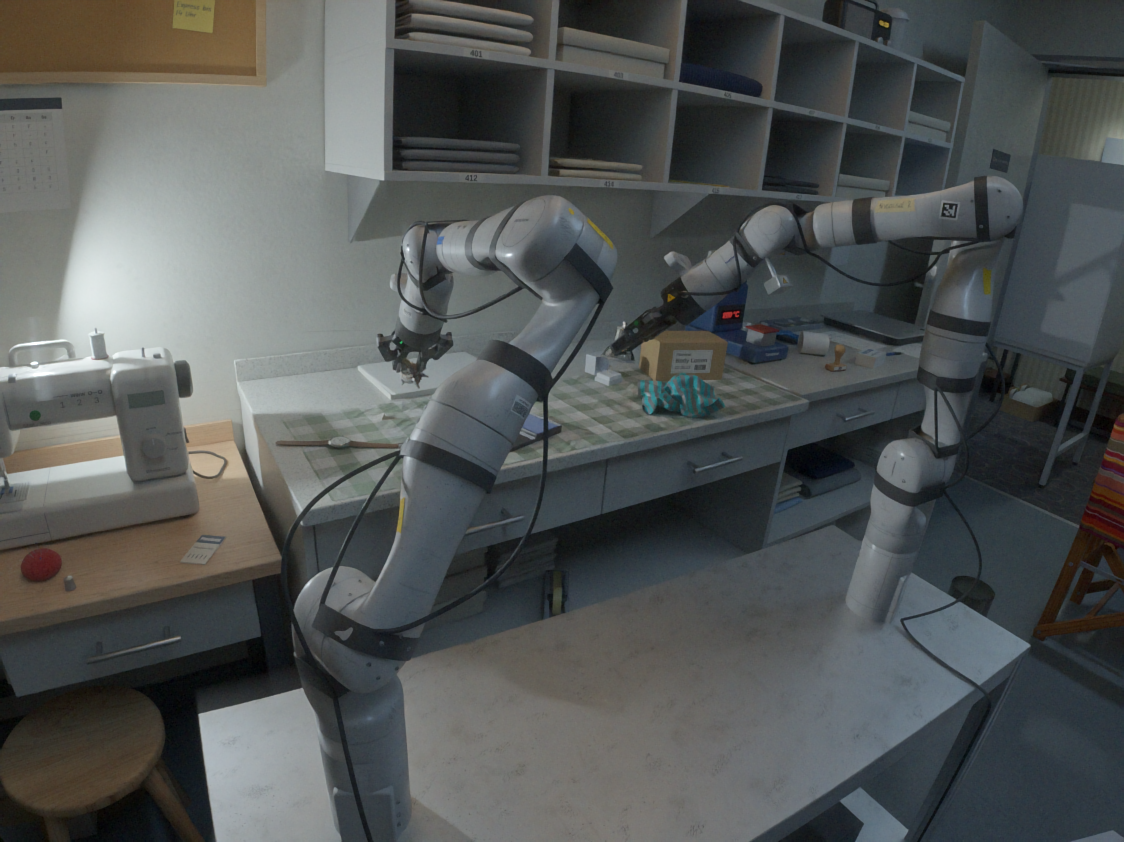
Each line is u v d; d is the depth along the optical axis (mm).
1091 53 2532
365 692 577
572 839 708
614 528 1904
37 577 931
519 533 1262
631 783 786
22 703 1389
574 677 956
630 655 1008
